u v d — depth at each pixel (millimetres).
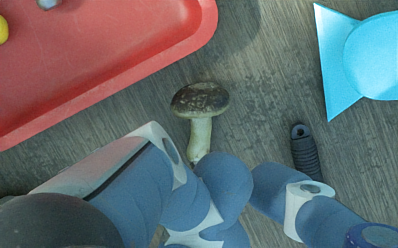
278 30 242
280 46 244
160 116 261
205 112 226
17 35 248
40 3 227
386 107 251
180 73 252
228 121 259
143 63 222
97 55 249
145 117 261
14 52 251
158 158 76
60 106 231
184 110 225
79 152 271
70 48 249
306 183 133
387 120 253
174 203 94
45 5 228
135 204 53
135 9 240
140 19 241
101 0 240
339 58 233
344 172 264
